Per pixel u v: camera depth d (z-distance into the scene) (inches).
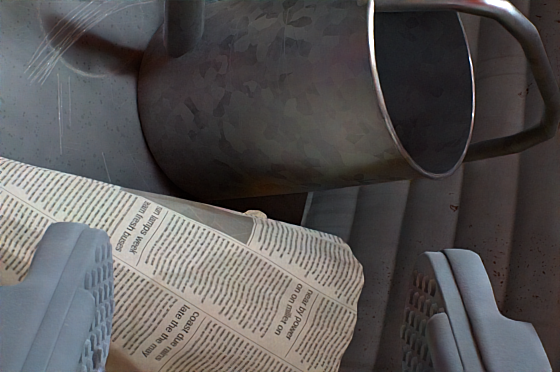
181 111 22.21
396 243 36.95
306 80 19.42
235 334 17.57
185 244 17.66
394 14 23.88
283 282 18.64
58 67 20.98
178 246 17.55
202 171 23.14
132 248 16.91
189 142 22.48
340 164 20.48
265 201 28.21
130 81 23.23
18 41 19.84
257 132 20.84
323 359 18.45
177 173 23.80
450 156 22.30
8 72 19.55
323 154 20.35
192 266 17.59
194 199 25.22
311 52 19.26
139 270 16.72
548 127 21.52
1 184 15.84
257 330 17.75
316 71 19.20
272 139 20.74
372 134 19.10
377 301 35.86
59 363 3.75
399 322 34.46
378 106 18.43
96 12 22.20
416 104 24.47
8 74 19.55
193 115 21.95
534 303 30.72
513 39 37.84
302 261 19.11
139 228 17.23
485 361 3.99
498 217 33.83
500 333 4.22
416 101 24.49
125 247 16.81
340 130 19.49
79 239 4.86
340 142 19.75
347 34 18.67
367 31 18.20
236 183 23.10
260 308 17.92
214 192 24.30
